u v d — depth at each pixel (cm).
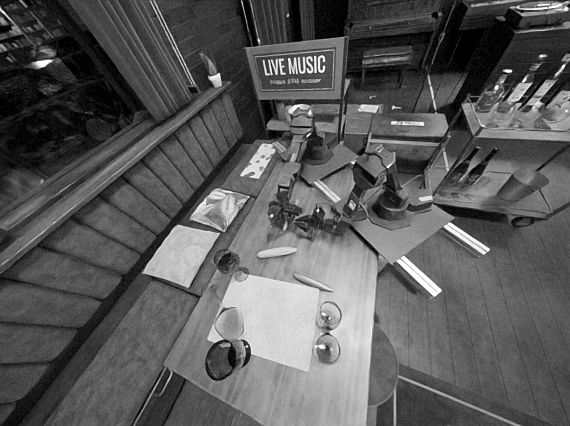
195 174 154.9
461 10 293.8
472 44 314.9
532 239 144.7
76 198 90.4
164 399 104.1
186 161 144.6
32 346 85.9
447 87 306.1
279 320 69.9
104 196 101.4
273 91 181.3
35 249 81.7
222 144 178.4
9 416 88.2
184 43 137.0
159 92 117.1
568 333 110.1
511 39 176.3
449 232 78.1
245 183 164.0
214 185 181.5
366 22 329.4
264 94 186.7
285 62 158.5
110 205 105.3
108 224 104.7
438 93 298.6
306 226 79.7
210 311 75.8
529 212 138.8
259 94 188.4
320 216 72.1
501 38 191.5
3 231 73.9
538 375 101.8
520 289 126.4
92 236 99.1
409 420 98.5
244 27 192.4
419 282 67.6
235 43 184.6
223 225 131.4
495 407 97.0
